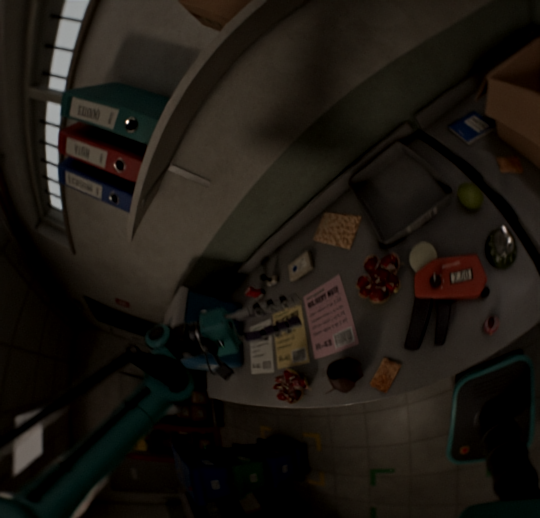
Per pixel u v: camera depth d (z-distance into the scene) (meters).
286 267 0.762
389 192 0.485
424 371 0.267
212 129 0.445
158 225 0.704
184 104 0.238
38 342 0.587
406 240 0.412
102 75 0.159
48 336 0.811
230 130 0.458
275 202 0.693
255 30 0.159
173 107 0.204
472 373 0.437
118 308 1.373
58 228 0.616
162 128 0.229
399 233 0.394
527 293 0.121
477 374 0.406
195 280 1.055
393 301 0.395
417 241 0.386
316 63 0.298
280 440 1.340
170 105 0.199
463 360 0.206
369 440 0.799
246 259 0.943
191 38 0.185
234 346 0.327
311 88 0.367
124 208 0.361
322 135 0.493
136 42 0.128
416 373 0.279
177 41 0.179
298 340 0.582
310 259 0.653
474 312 0.224
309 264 0.640
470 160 0.269
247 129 0.463
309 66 0.307
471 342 0.207
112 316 1.947
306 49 0.260
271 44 0.245
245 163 0.556
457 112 0.282
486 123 0.192
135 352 0.185
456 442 0.275
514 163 0.145
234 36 0.132
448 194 0.297
